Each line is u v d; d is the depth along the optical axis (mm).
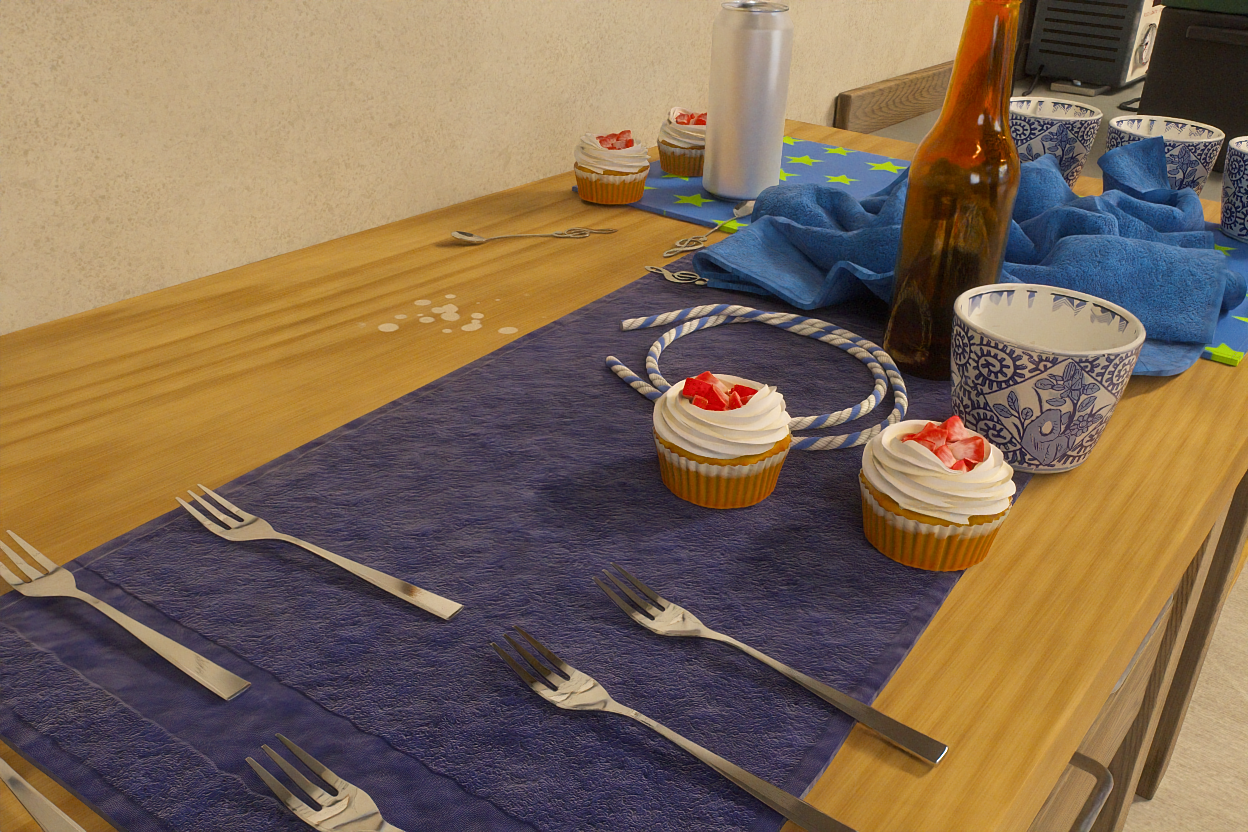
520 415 605
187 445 573
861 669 429
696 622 445
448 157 939
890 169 1084
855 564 491
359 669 419
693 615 450
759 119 926
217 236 789
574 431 591
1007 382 541
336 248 844
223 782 368
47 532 500
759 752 389
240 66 762
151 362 658
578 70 1033
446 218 918
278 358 669
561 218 928
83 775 369
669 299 763
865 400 620
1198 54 1342
